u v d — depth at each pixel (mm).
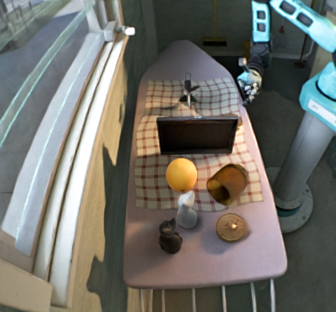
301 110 2055
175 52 1077
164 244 500
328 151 1738
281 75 2421
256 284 1207
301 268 1221
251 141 710
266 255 499
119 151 779
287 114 2029
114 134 725
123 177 818
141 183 647
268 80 2364
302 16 655
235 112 792
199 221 570
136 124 789
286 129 1916
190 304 1178
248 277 474
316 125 911
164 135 643
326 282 1133
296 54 2604
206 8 2263
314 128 928
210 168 660
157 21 2398
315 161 1062
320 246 1284
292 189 1267
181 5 2247
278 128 1929
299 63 2589
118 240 698
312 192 1530
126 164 874
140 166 682
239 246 521
